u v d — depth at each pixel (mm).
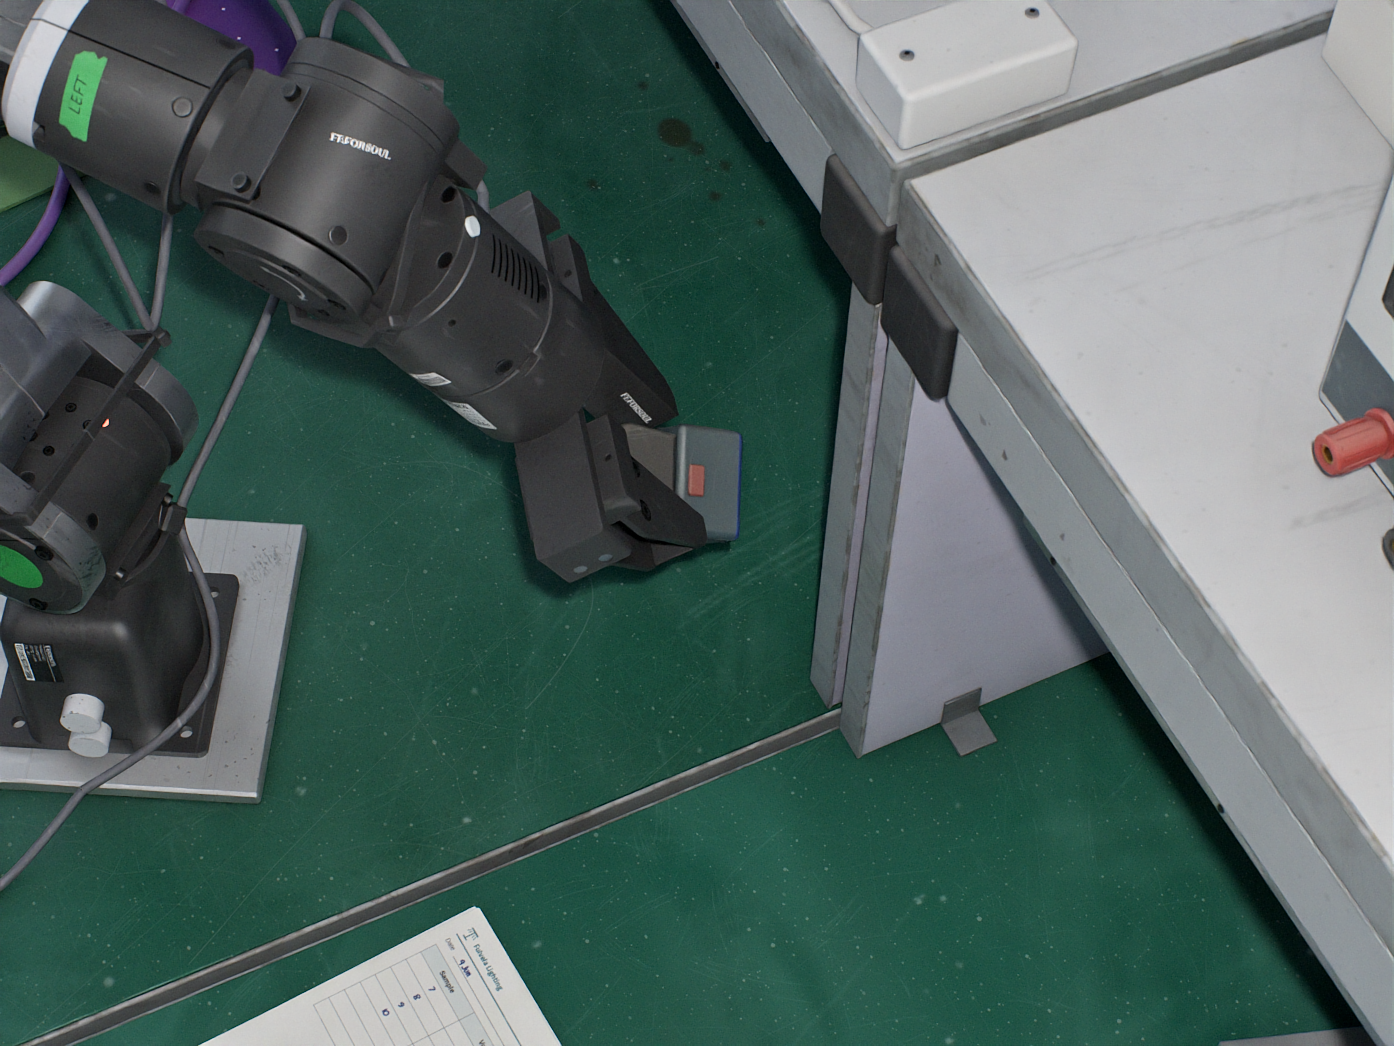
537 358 880
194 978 1048
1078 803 1100
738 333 1243
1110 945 1062
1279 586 754
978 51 839
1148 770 1110
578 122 1320
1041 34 844
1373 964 733
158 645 1061
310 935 1063
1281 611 749
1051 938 1063
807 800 1098
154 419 1032
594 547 886
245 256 803
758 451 1203
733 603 1154
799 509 1184
